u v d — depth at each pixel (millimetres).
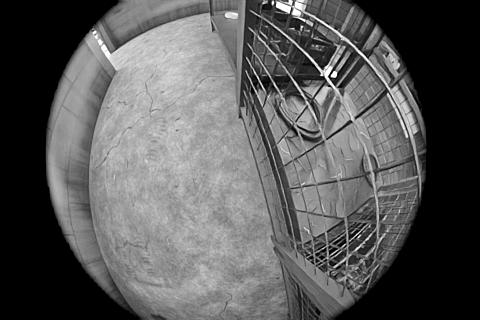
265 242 470
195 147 589
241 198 528
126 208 486
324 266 253
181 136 605
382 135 655
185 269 416
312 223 298
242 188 540
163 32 1076
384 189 324
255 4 151
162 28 1156
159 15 1041
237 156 580
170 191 527
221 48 842
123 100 693
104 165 547
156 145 590
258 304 348
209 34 948
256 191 537
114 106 681
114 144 589
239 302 356
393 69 147
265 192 440
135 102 679
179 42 913
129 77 777
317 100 395
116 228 442
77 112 407
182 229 480
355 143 379
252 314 317
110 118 649
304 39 368
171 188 532
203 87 699
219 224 493
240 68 355
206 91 689
